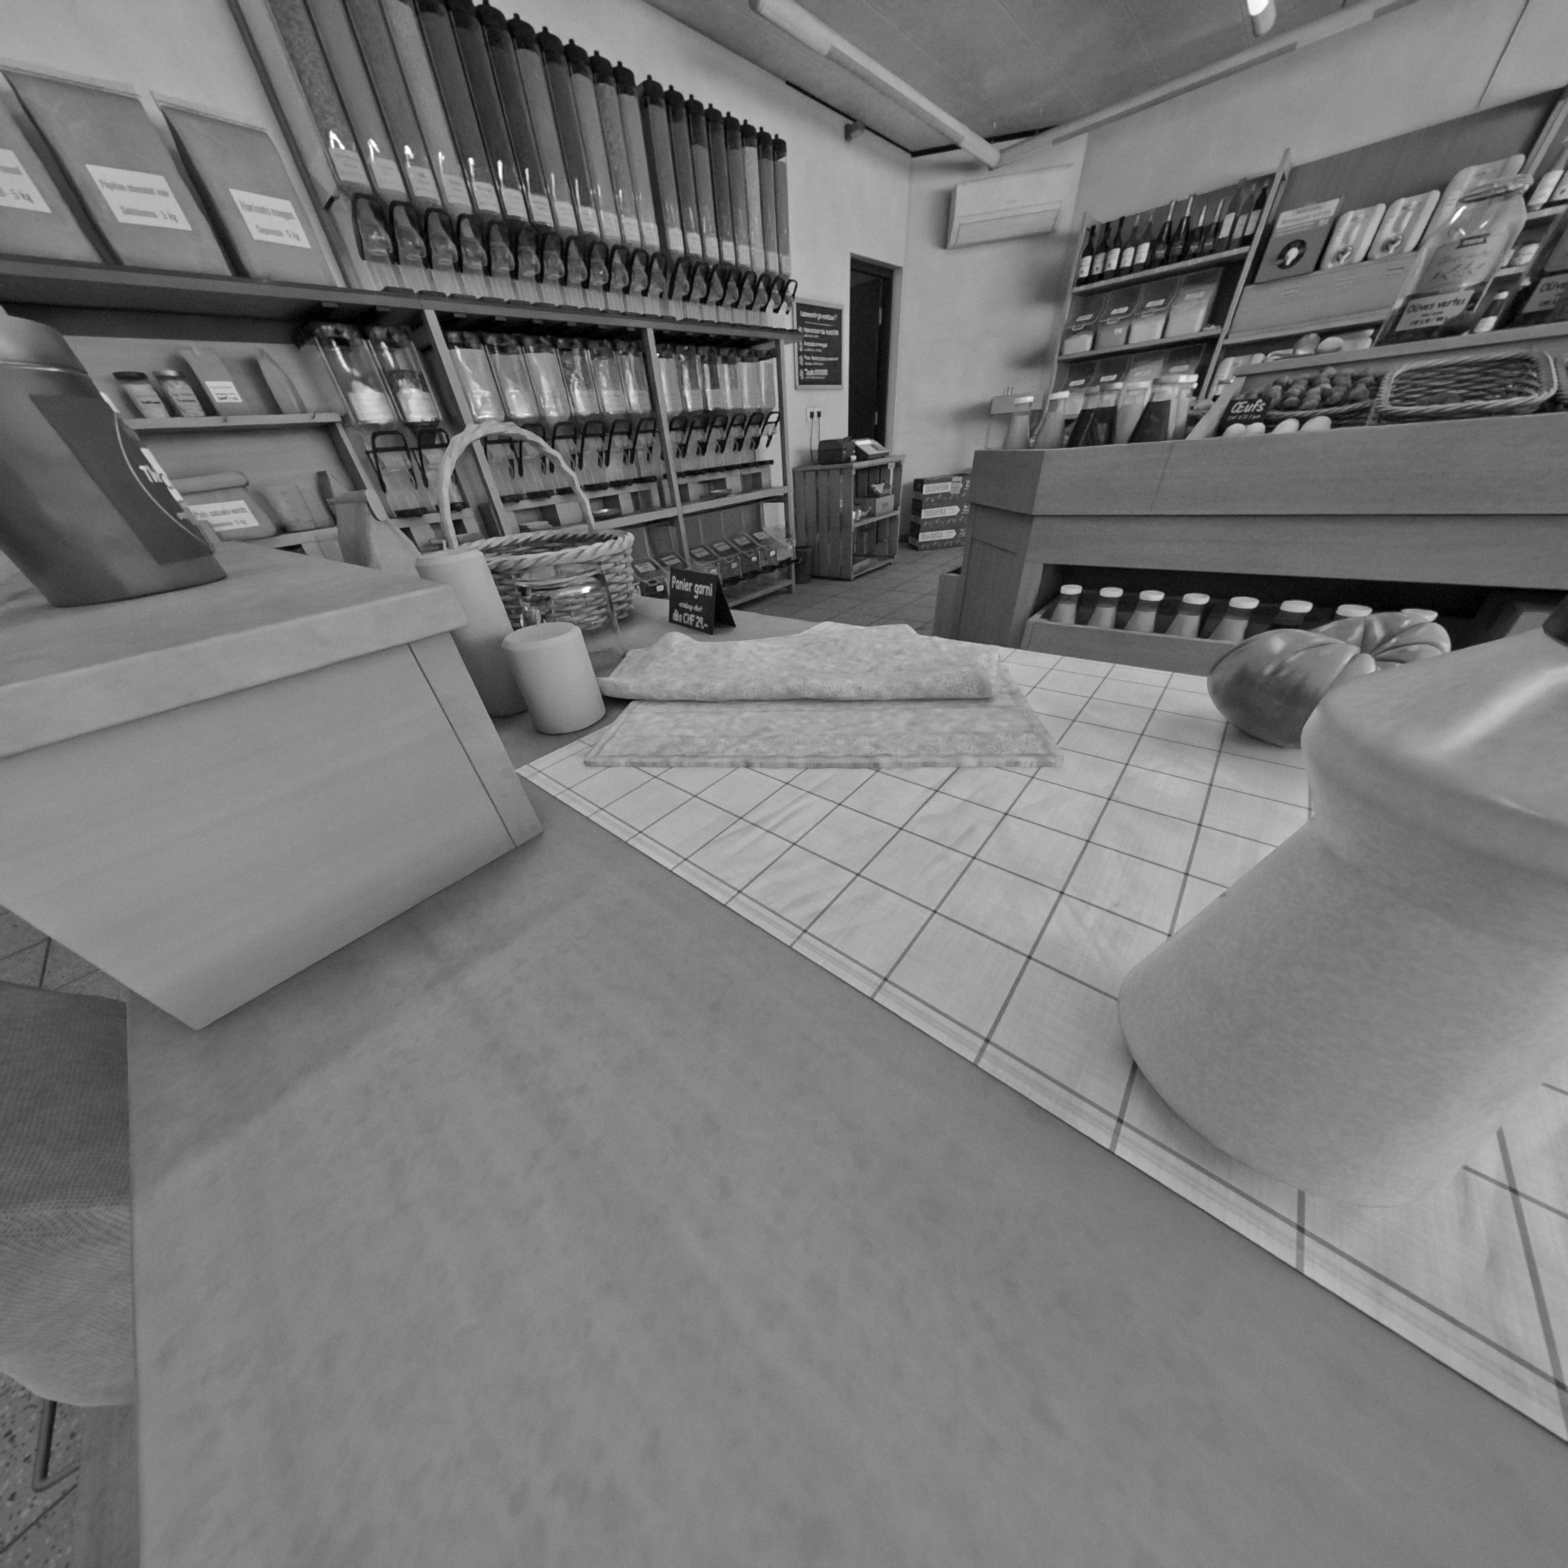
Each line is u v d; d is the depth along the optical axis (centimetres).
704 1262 13.2
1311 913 10.7
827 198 316.7
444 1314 12.8
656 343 261.9
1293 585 135.0
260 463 176.9
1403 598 124.0
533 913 24.1
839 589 373.7
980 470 162.7
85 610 23.9
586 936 22.6
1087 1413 10.6
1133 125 330.3
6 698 13.8
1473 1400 10.3
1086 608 149.8
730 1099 16.4
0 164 117.8
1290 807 25.3
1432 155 271.5
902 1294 12.3
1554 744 7.2
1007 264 384.3
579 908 24.1
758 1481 10.3
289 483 183.8
